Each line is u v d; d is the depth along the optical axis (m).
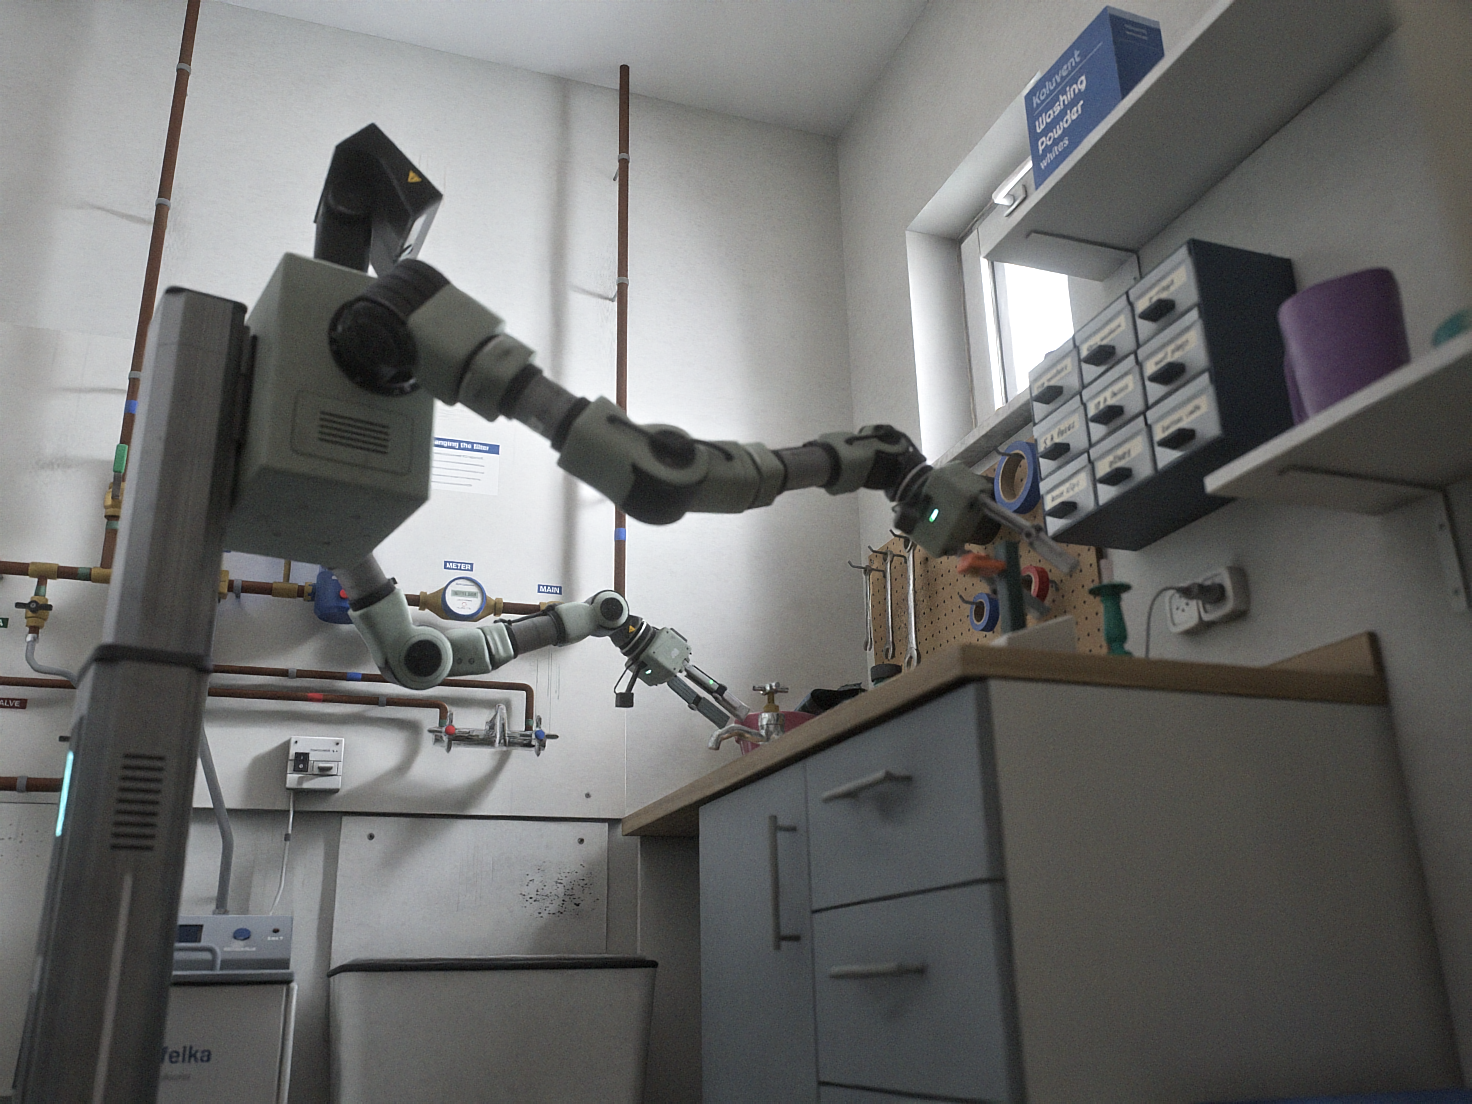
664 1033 2.150
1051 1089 1.074
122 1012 1.181
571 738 2.287
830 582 2.597
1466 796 1.251
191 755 1.293
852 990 1.355
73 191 2.319
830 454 1.494
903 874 1.271
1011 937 1.110
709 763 2.380
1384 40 1.442
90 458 2.159
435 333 1.343
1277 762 1.270
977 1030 1.115
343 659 2.194
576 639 1.947
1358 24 1.415
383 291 1.348
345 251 1.614
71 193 2.316
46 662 2.033
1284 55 1.459
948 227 2.587
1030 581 1.916
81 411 2.179
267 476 1.364
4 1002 1.866
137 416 1.456
